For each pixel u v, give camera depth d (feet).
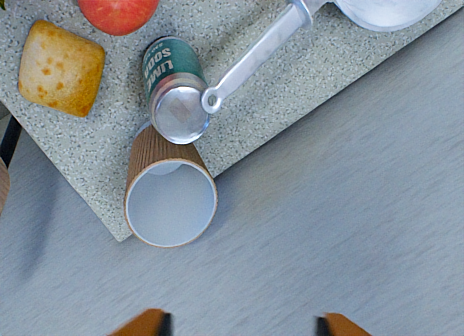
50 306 2.322
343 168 1.944
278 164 2.151
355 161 1.936
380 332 1.456
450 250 1.508
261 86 2.058
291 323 1.623
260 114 2.119
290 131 2.253
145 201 1.971
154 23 1.834
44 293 2.411
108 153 2.037
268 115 2.130
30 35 1.678
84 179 2.067
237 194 2.161
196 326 1.813
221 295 1.846
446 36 2.131
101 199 2.131
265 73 2.035
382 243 1.643
